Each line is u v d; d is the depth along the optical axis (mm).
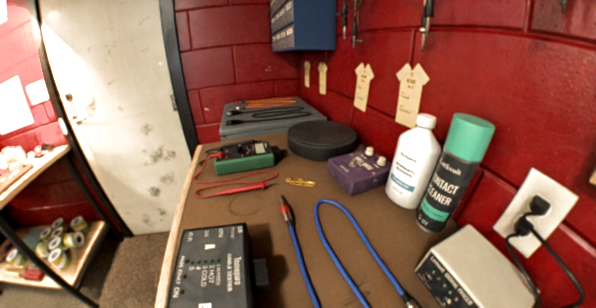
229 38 831
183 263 191
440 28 244
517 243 164
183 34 755
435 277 172
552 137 123
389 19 347
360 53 481
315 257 250
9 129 537
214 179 417
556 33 90
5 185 350
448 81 260
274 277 224
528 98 145
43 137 673
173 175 1082
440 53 260
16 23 347
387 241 264
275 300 196
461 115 207
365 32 437
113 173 944
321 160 473
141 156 962
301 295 202
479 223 232
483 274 138
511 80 162
